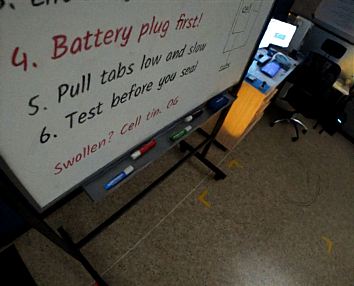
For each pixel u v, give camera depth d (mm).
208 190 1745
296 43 2399
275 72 1818
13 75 248
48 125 362
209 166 1764
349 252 1548
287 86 2908
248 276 1310
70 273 1112
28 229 1212
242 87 1576
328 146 2596
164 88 610
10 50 224
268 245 1496
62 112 372
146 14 368
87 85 381
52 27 250
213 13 530
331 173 2227
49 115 350
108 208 1469
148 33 410
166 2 381
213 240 1462
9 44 218
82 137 466
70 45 294
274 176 1997
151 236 1401
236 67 981
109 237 1332
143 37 408
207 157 1983
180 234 1451
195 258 1351
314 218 1740
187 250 1380
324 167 2269
